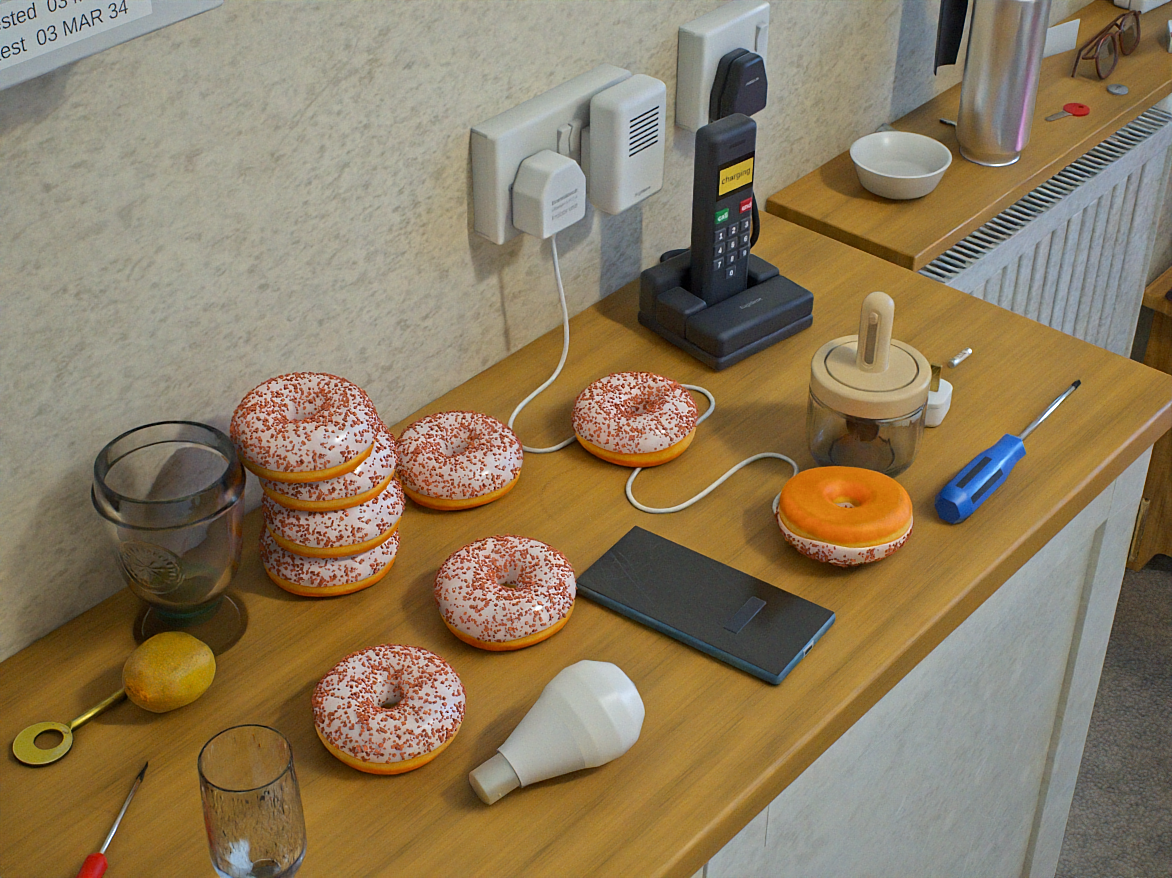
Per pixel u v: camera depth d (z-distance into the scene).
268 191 1.161
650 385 1.328
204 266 1.144
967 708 1.361
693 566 1.201
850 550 1.188
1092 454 1.320
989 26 1.597
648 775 1.067
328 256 1.226
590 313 1.469
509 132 1.279
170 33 1.052
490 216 1.311
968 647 1.286
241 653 1.148
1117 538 1.450
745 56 1.438
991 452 1.281
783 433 1.339
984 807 1.491
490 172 1.290
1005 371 1.405
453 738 1.075
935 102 1.779
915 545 1.237
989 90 1.627
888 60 1.695
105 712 1.106
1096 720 2.374
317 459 1.112
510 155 1.288
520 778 1.038
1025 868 1.650
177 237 1.118
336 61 1.161
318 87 1.158
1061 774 1.597
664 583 1.188
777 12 1.523
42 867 1.009
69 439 1.116
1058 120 1.749
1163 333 2.406
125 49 1.033
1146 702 2.401
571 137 1.330
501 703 1.114
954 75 1.807
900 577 1.210
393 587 1.199
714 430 1.342
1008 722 1.450
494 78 1.283
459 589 1.145
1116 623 2.525
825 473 1.241
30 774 1.065
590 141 1.329
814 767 1.155
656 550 1.214
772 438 1.334
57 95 1.010
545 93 1.328
